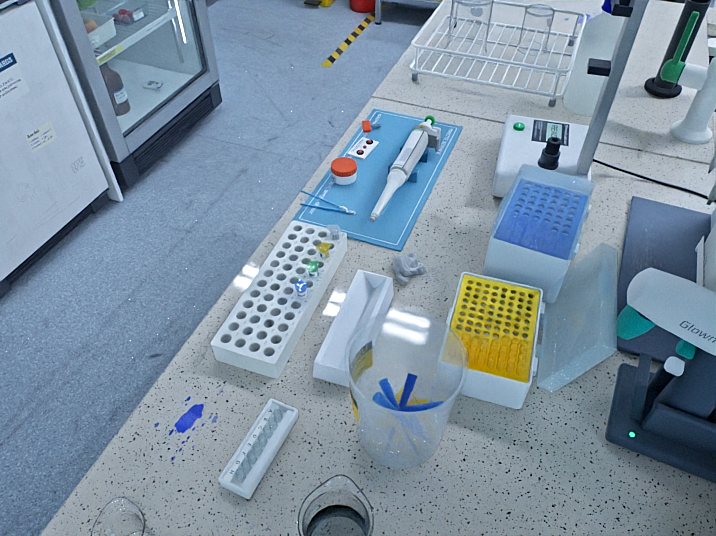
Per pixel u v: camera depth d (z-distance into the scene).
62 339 1.722
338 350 0.577
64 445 1.482
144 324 1.762
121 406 1.562
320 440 0.523
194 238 2.034
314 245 0.677
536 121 0.816
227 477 0.488
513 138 0.786
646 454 0.503
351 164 0.778
